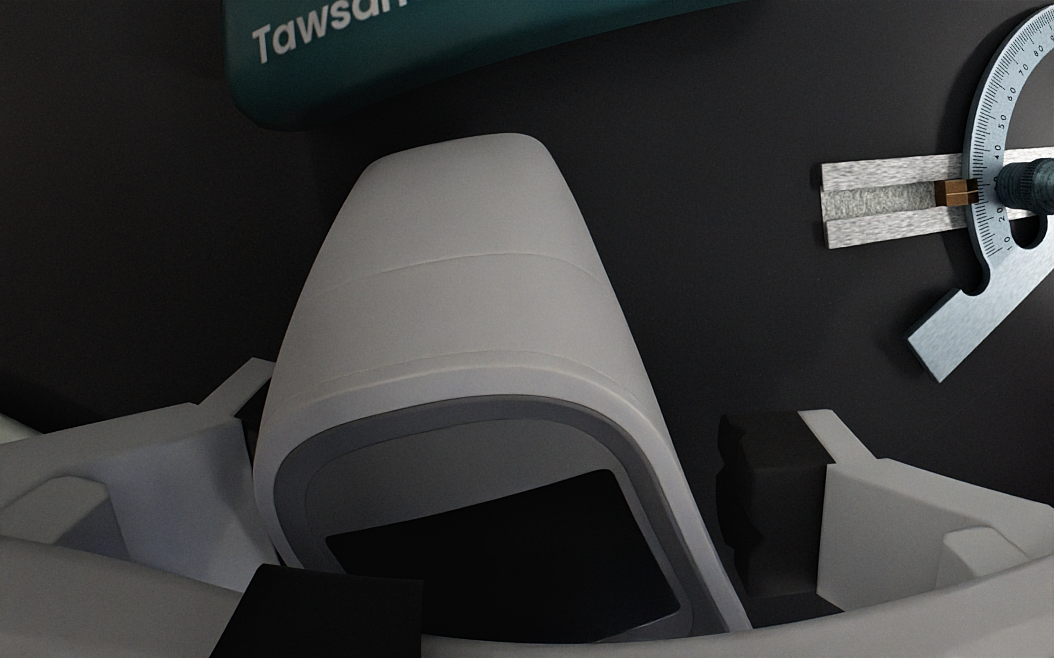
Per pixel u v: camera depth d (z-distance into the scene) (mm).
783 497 54
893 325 99
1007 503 54
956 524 51
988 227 108
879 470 57
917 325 99
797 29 89
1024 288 113
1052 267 118
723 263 81
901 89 101
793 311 88
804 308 89
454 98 56
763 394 84
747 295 83
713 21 80
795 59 89
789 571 54
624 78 71
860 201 96
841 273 93
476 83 58
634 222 72
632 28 72
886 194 99
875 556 53
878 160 96
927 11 105
